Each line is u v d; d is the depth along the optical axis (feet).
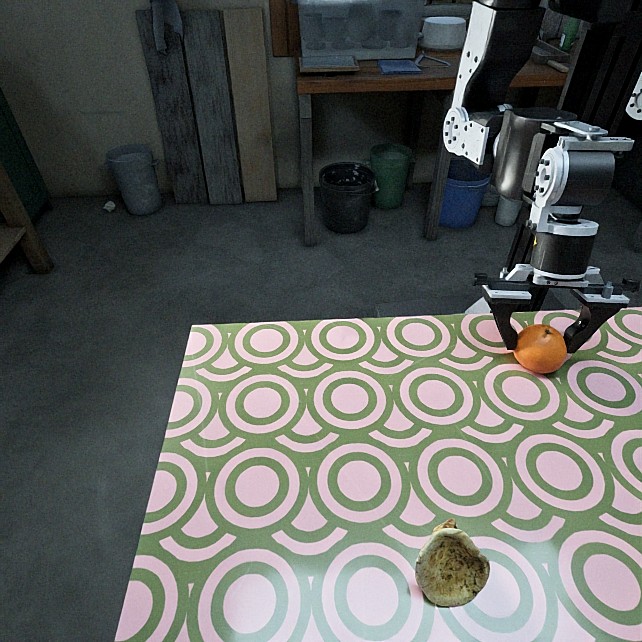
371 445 1.510
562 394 1.661
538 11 1.645
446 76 5.404
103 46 6.698
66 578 3.509
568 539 1.279
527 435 1.533
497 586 1.192
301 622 1.136
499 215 7.284
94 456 4.296
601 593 1.178
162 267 6.576
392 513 1.339
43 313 5.843
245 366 1.778
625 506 1.348
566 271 1.515
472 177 7.379
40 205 7.423
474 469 1.442
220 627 1.130
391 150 7.693
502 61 1.758
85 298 6.063
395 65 5.708
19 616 3.322
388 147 7.664
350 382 1.713
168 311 5.848
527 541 1.276
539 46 6.410
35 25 6.467
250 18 6.509
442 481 1.413
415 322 1.958
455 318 1.975
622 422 1.568
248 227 7.385
